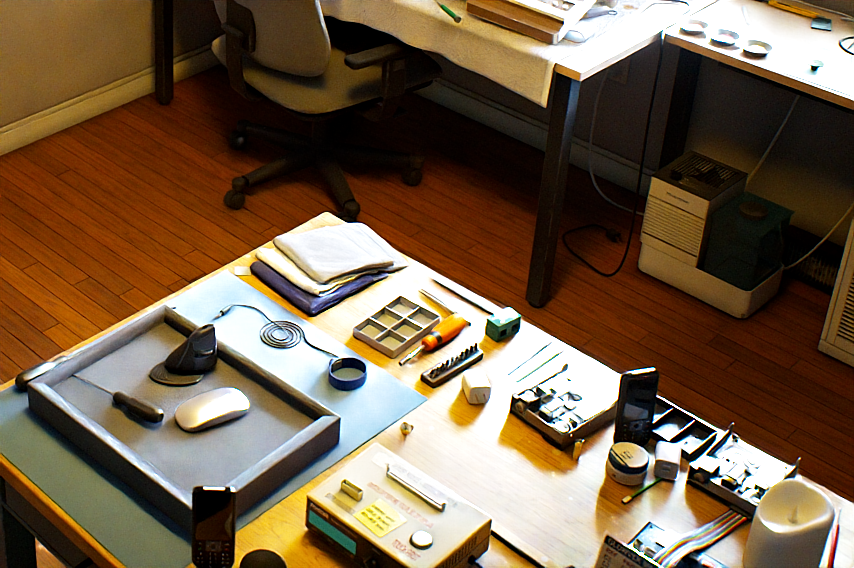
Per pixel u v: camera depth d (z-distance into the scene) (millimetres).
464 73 4450
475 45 3378
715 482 1961
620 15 3425
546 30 3270
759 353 3422
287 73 3809
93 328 3533
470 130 4404
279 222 3953
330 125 4227
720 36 3308
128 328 2246
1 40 4150
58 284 3701
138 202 4052
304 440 2012
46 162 4256
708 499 1972
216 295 2404
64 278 3724
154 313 2280
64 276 3733
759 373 3355
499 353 2262
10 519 2204
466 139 4355
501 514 1951
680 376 3348
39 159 4272
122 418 2084
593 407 2104
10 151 4314
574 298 3625
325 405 2152
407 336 2299
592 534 1916
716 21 3402
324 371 2223
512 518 1944
